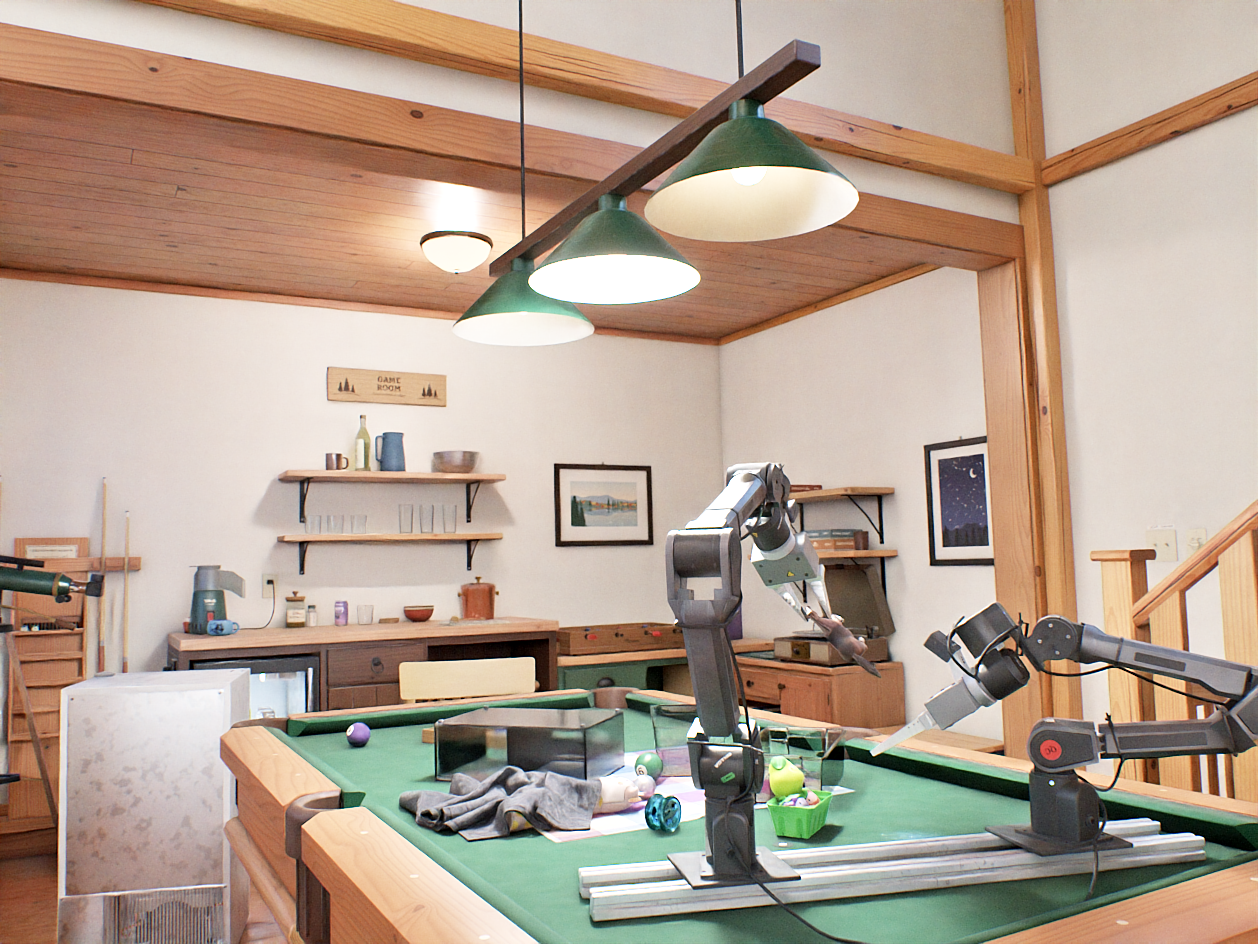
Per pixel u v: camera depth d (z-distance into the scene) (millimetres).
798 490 5205
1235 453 3432
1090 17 3964
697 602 1218
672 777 1989
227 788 3041
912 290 4797
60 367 4486
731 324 5852
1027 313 4090
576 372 5736
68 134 3087
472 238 4108
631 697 2904
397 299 5121
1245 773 2413
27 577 3283
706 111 1685
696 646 1230
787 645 4890
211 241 4139
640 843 1528
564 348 5714
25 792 4253
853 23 3800
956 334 4550
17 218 3799
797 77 1532
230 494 4785
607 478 5757
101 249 4197
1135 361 3771
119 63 2525
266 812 1837
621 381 5872
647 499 5865
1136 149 3753
